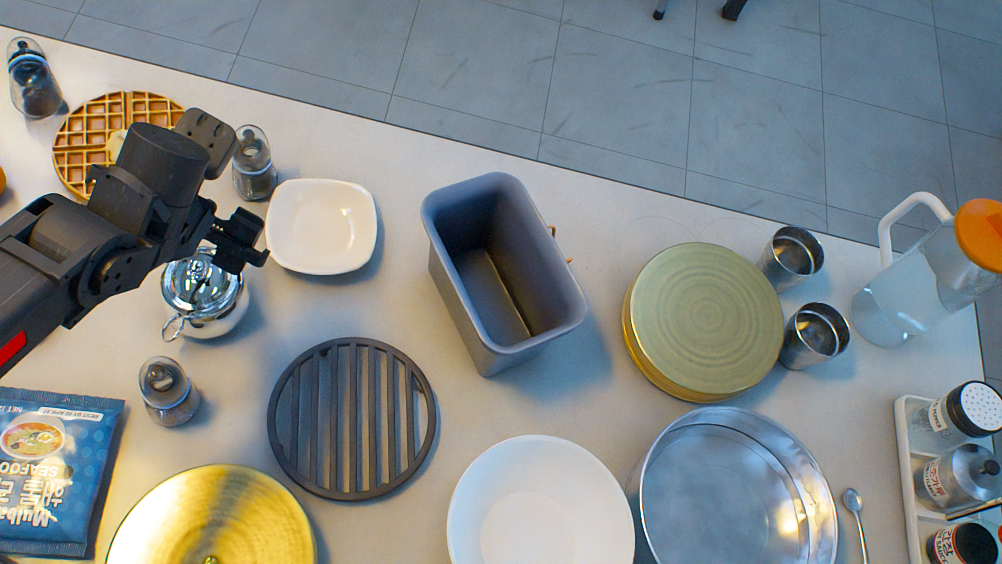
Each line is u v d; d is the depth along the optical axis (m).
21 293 0.532
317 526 0.889
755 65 2.416
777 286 1.109
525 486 0.934
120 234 0.580
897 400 1.083
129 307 0.958
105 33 2.038
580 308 0.915
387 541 0.895
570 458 0.912
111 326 0.944
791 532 0.972
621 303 1.085
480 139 2.109
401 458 0.939
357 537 0.891
